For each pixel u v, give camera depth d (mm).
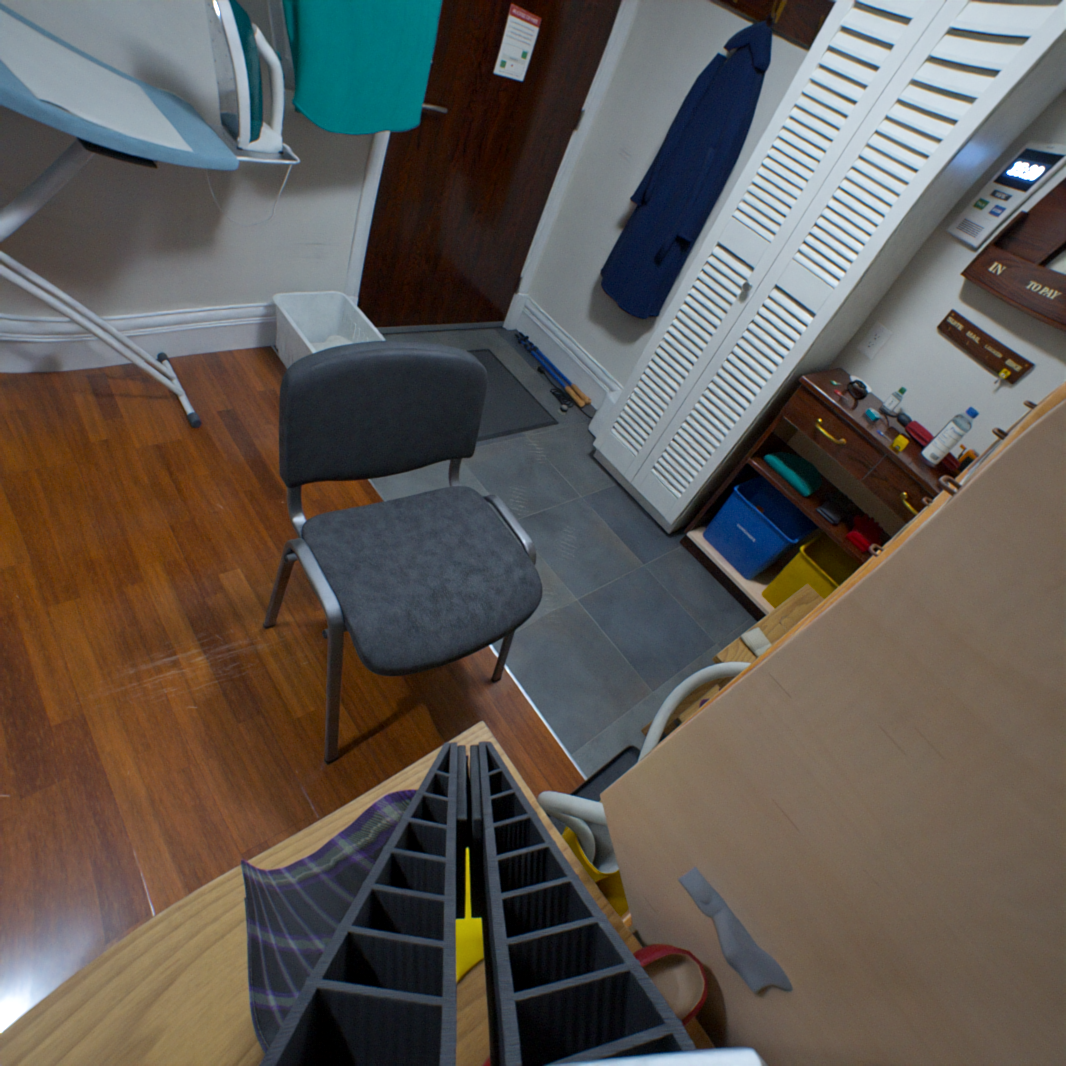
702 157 2099
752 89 1916
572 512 2358
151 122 1370
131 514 1633
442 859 91
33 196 1398
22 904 1055
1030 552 270
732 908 492
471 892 107
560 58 2182
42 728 1210
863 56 1498
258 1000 309
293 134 1815
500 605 1321
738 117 1965
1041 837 304
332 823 536
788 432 2188
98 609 1421
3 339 1731
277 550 1740
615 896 1362
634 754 1710
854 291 1697
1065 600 265
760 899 465
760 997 497
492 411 2616
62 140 1541
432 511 1420
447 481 2209
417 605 1224
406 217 2337
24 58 1287
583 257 2794
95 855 1107
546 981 75
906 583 320
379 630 1143
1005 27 1360
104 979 418
